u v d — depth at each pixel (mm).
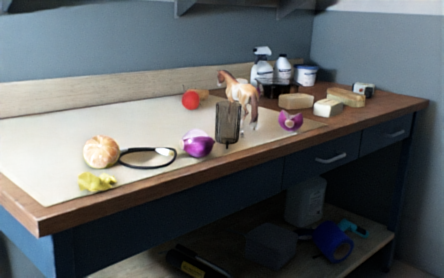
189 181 915
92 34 1421
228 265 1684
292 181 1268
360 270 2078
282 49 2165
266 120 1357
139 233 889
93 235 808
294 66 2031
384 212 2201
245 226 1991
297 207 1984
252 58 2018
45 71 1339
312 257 1761
